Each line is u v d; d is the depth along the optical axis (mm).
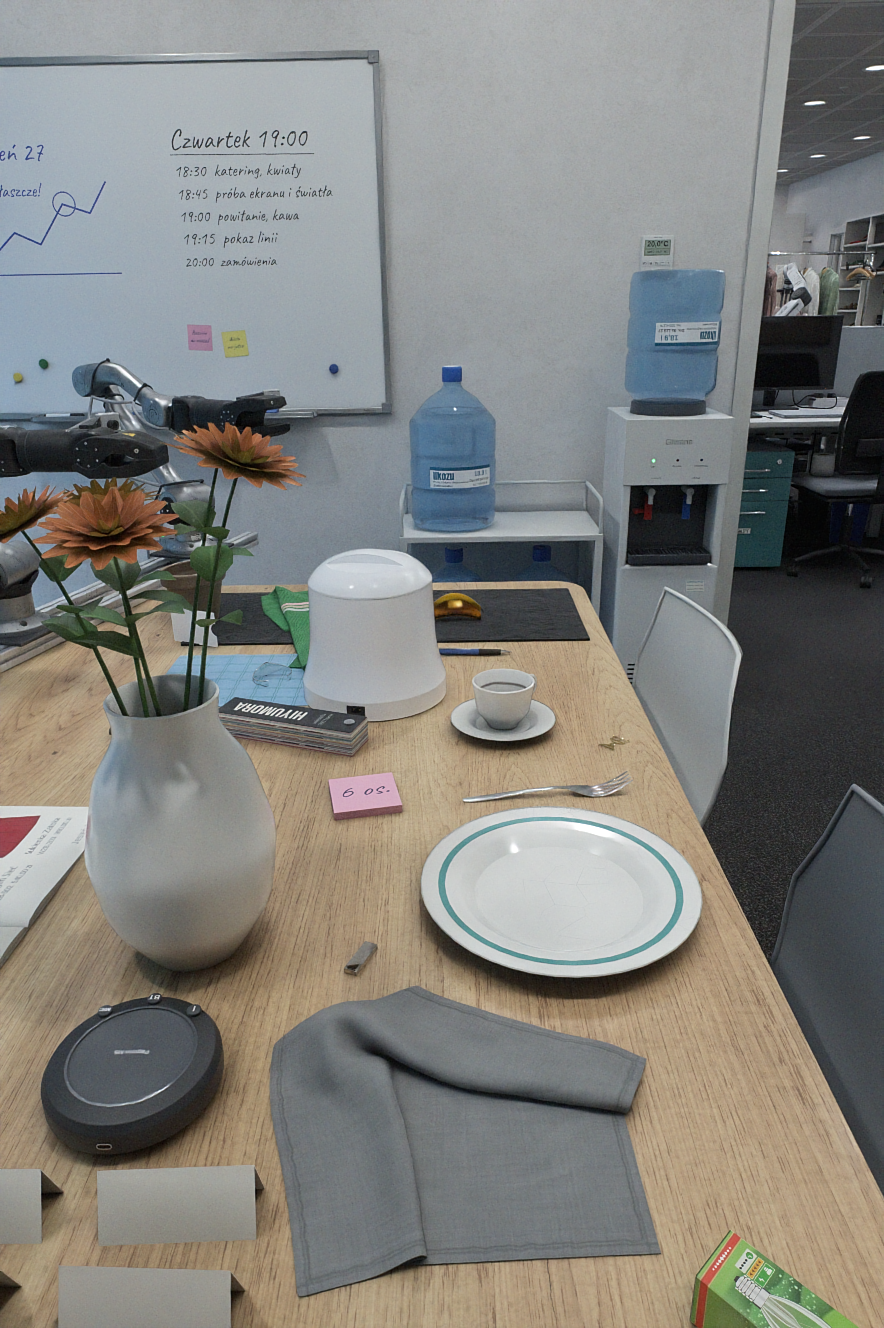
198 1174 534
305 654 1395
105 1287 479
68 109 2560
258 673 1344
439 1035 678
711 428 2527
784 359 4528
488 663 1394
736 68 2525
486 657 1418
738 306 2759
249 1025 695
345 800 992
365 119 2566
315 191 2635
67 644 1506
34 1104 629
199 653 1456
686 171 2622
